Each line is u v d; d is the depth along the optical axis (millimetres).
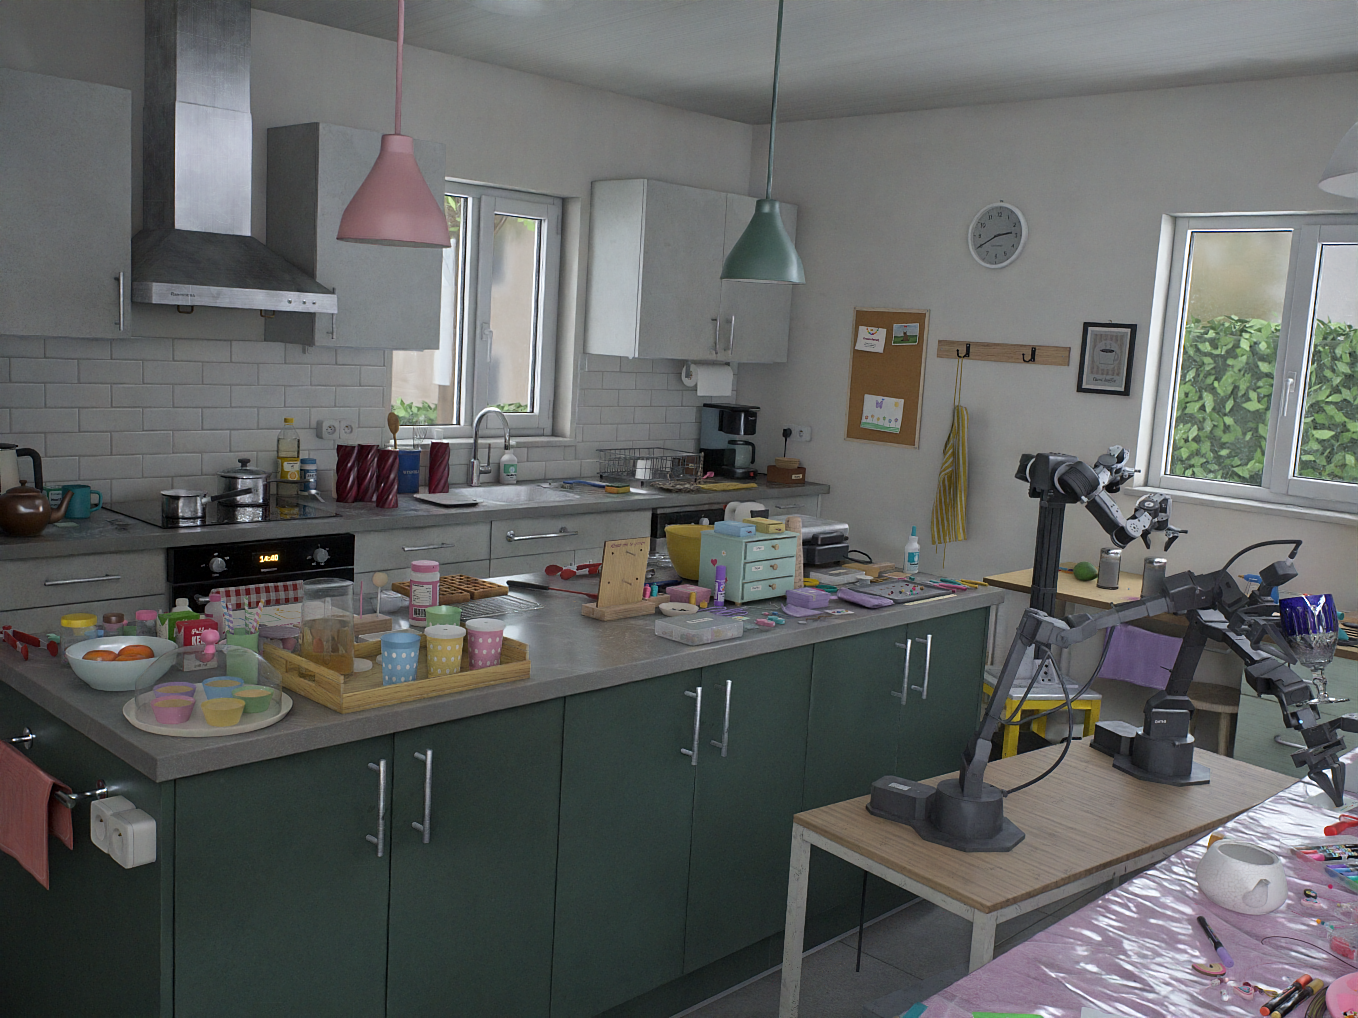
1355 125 1534
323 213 4202
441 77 4843
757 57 4588
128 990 2059
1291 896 2016
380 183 2441
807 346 5936
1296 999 1665
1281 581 2247
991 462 5298
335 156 4204
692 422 6069
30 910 2359
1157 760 2841
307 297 4049
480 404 5295
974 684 3601
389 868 2254
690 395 6032
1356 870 2104
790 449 6041
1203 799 2720
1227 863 1940
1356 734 3793
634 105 5546
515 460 5247
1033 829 2493
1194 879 2059
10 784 2173
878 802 2523
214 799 1992
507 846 2438
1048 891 2254
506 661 2458
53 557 3509
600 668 2515
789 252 3234
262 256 4084
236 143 4069
